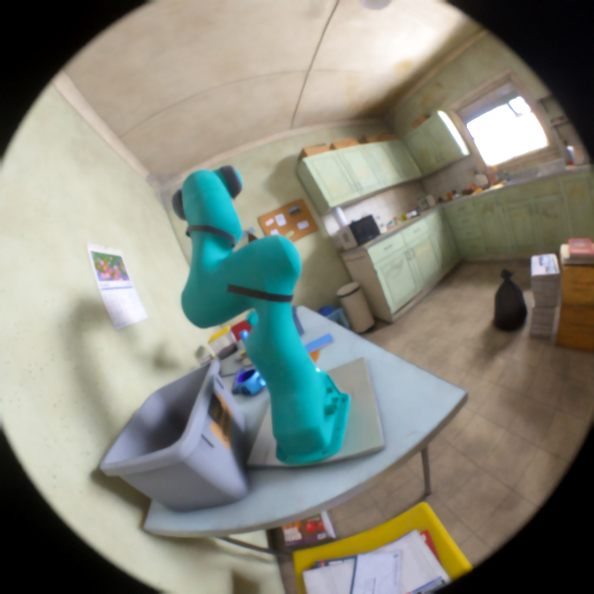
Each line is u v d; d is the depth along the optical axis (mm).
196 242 329
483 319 1133
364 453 254
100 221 629
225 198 361
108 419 316
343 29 547
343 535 393
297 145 2213
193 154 1679
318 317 1091
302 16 396
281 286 330
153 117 864
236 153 2049
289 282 339
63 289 327
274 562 288
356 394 398
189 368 1028
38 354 162
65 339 285
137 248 996
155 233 1397
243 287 315
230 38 484
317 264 2373
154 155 1299
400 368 415
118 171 892
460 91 945
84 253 477
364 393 387
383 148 2143
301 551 203
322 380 376
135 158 1141
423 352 1330
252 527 169
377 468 216
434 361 1169
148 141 1078
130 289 775
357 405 364
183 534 141
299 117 1881
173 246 1778
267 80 1082
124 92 457
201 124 1301
